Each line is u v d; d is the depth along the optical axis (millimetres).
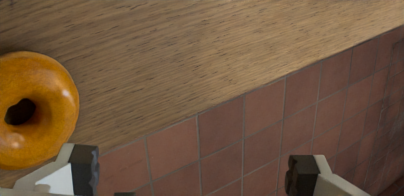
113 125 448
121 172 1536
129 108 449
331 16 557
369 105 2272
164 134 1566
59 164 175
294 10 515
